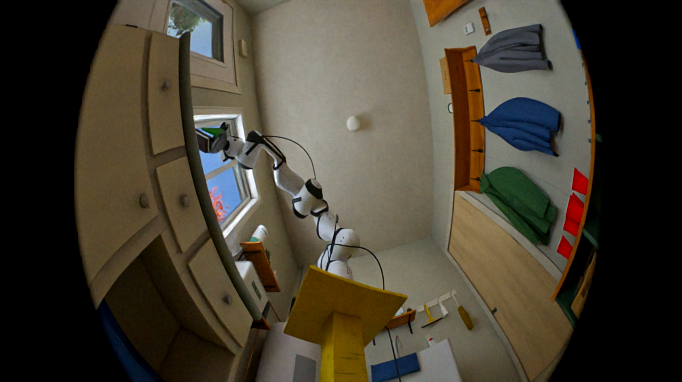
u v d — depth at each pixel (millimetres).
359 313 462
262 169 1883
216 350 376
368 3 1621
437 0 971
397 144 2103
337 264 658
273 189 2137
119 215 107
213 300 368
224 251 475
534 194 523
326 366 325
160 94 240
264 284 1316
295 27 1691
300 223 2340
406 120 2027
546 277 352
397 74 1879
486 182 1066
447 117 1634
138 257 288
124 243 109
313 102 1951
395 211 2336
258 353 970
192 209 373
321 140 2069
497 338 712
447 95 1532
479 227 1279
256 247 1212
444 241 2039
